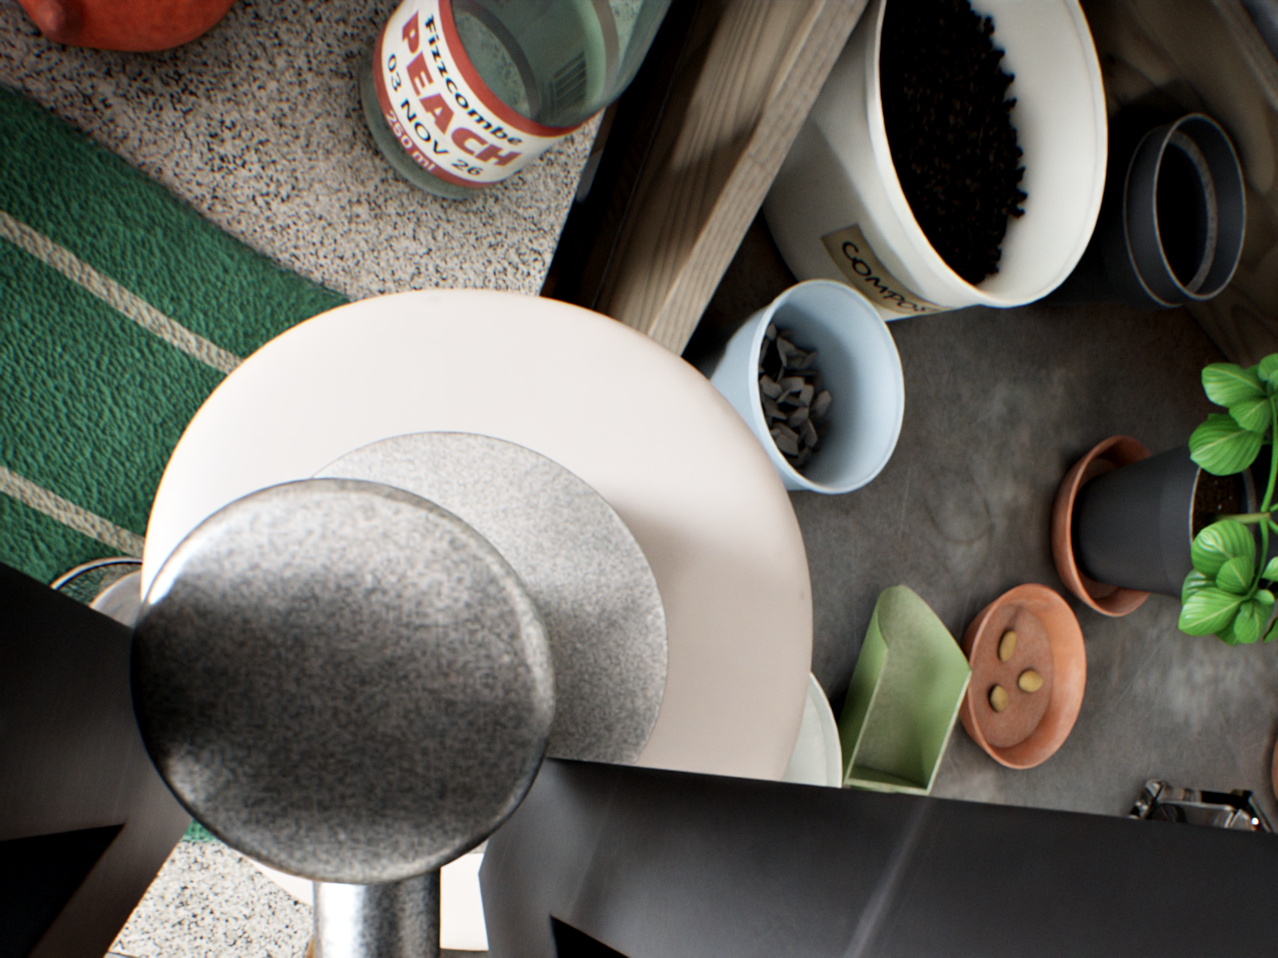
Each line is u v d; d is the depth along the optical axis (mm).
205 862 397
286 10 374
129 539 367
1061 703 734
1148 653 807
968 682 662
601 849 61
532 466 82
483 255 427
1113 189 594
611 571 84
